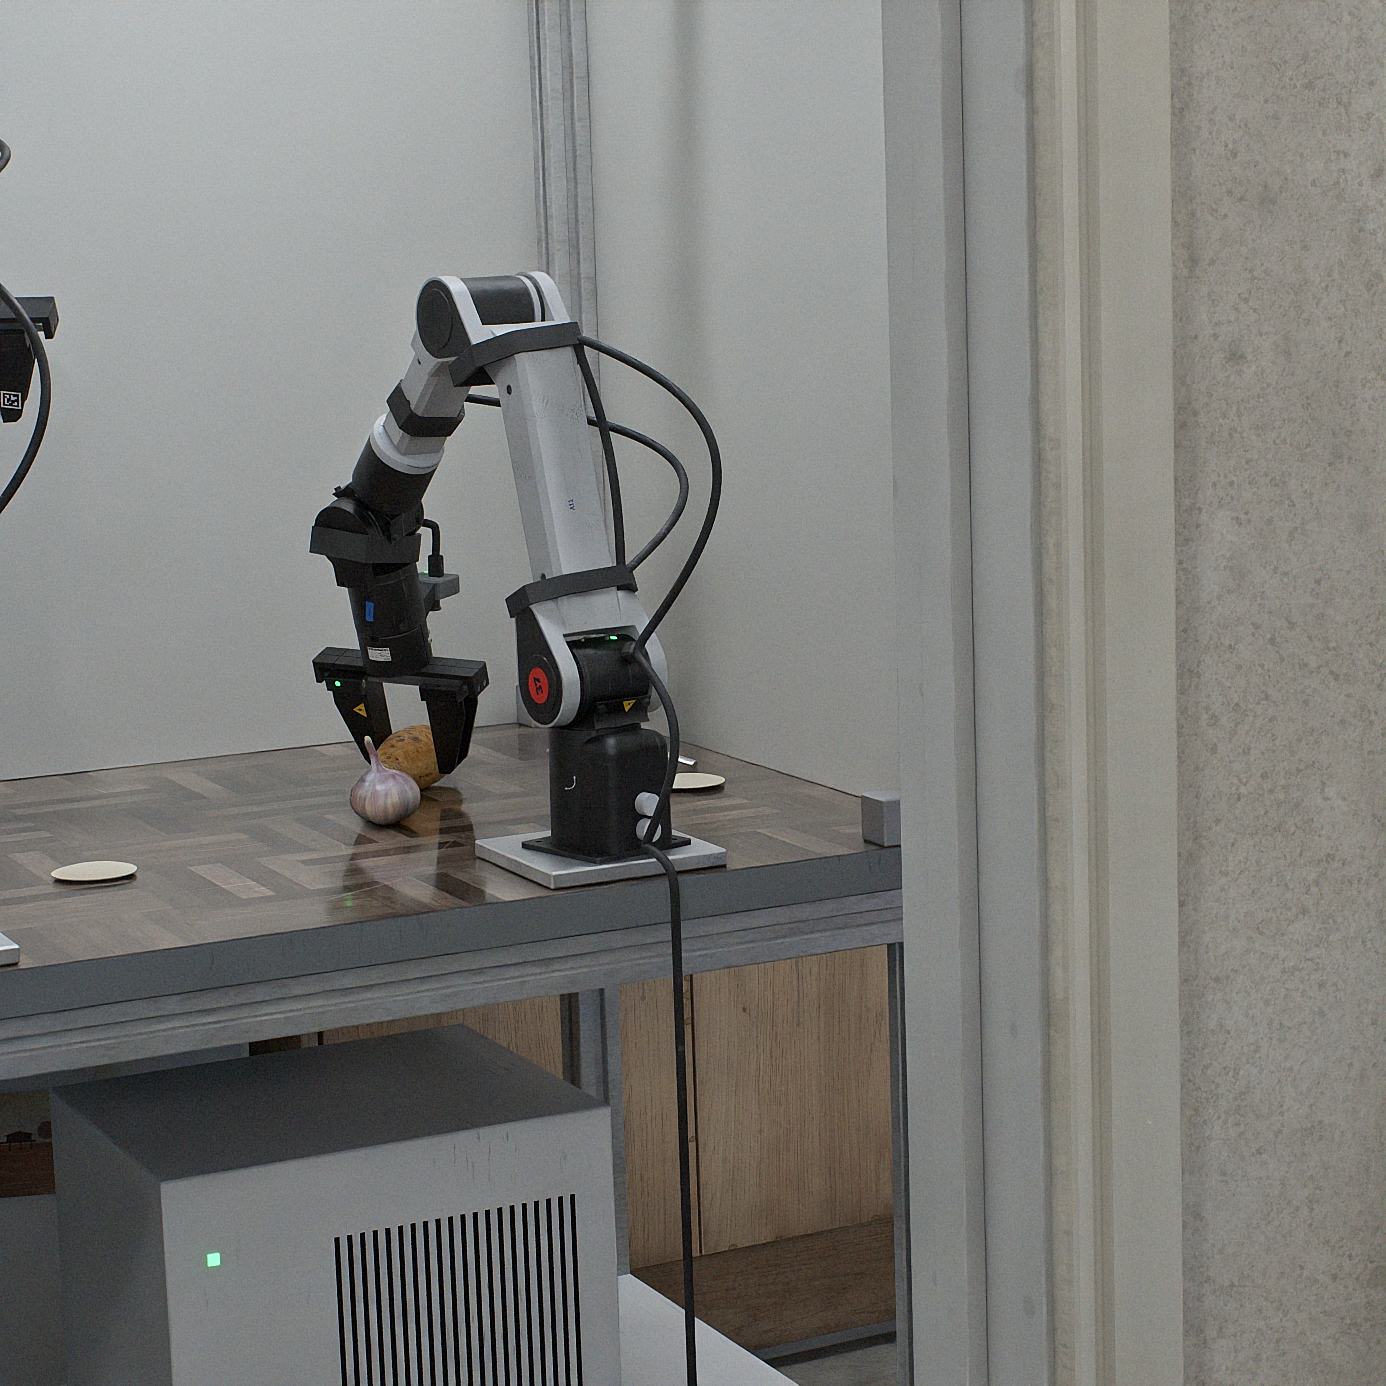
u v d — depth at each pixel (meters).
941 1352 1.627
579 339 2.395
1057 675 1.505
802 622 2.680
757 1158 3.406
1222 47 1.517
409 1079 2.608
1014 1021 1.557
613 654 2.375
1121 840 1.526
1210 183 1.524
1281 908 1.597
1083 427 1.494
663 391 2.867
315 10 2.858
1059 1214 1.549
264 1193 2.398
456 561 2.984
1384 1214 1.652
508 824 2.563
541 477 2.374
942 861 1.577
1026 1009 1.547
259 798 2.705
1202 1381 1.612
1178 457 1.535
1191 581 1.548
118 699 2.859
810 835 2.483
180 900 2.332
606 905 2.330
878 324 2.520
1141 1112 1.551
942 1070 1.597
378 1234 2.443
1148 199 1.487
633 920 2.341
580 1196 2.514
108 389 2.820
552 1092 2.557
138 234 2.814
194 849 2.508
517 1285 2.499
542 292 2.444
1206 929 1.578
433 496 2.966
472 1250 2.479
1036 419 1.495
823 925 2.434
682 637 2.883
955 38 1.508
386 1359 2.459
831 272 2.578
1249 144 1.531
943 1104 1.600
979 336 1.522
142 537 2.850
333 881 2.378
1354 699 1.602
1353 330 1.573
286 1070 2.646
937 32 1.505
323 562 2.927
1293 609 1.578
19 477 2.101
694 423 2.819
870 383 2.541
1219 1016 1.588
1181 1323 1.577
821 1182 3.446
